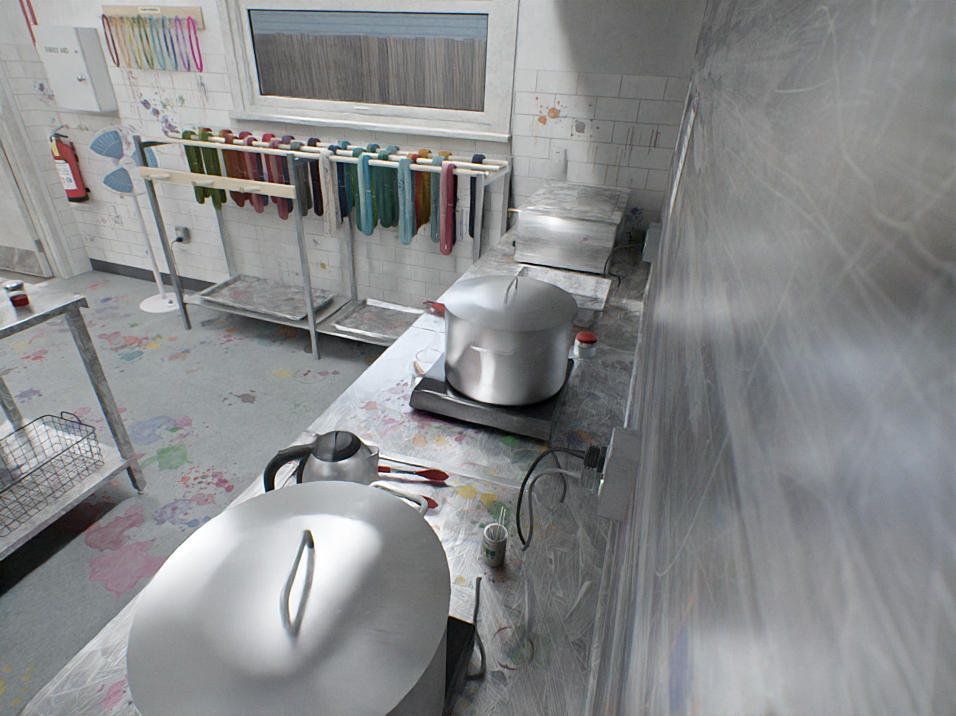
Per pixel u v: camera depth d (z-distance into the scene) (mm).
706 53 1229
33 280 4024
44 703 671
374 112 2875
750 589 175
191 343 3270
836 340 148
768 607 157
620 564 671
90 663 716
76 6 3157
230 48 2933
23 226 3857
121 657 725
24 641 1623
